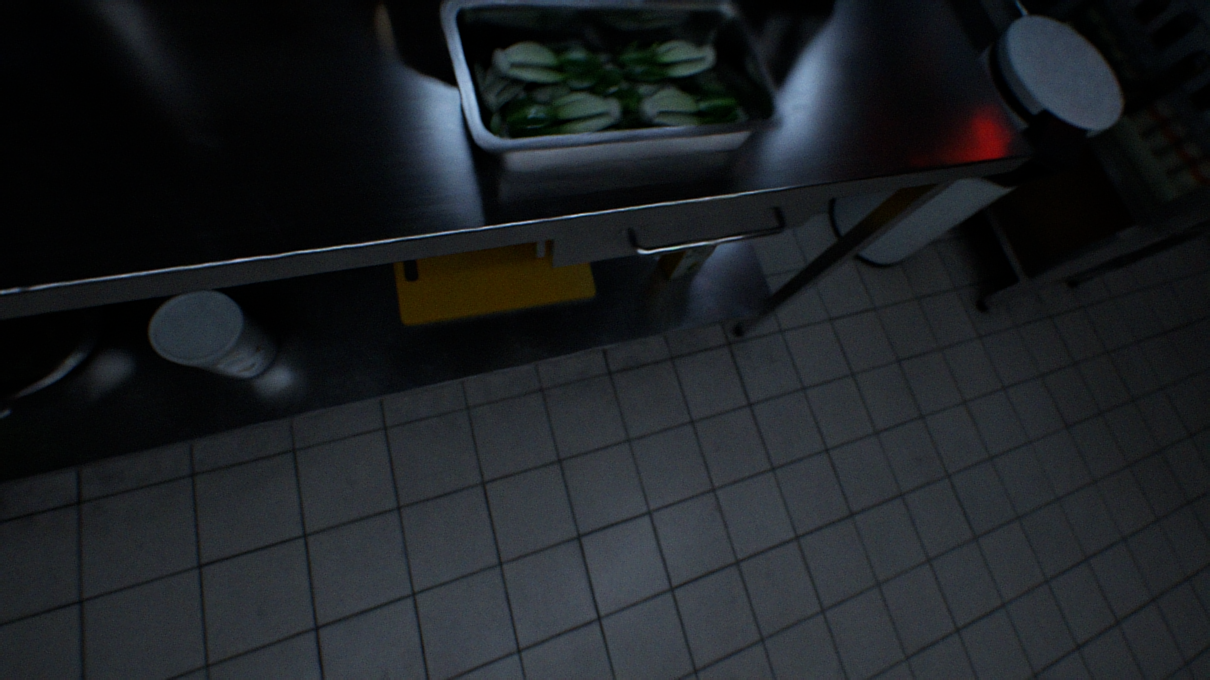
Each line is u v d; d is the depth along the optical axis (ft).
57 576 3.108
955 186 4.292
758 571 4.203
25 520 3.152
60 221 1.183
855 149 1.941
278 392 3.092
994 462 5.163
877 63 2.142
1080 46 3.771
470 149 1.518
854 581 4.386
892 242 5.150
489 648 3.556
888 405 5.055
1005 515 4.993
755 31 2.011
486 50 1.559
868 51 2.153
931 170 2.028
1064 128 3.492
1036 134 3.535
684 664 3.839
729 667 3.913
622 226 1.687
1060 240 5.215
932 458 4.988
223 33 1.435
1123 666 4.791
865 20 2.216
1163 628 5.042
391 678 3.363
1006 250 5.351
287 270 1.350
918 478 4.876
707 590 4.052
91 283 1.167
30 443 2.717
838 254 3.244
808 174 1.837
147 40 1.373
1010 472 5.174
